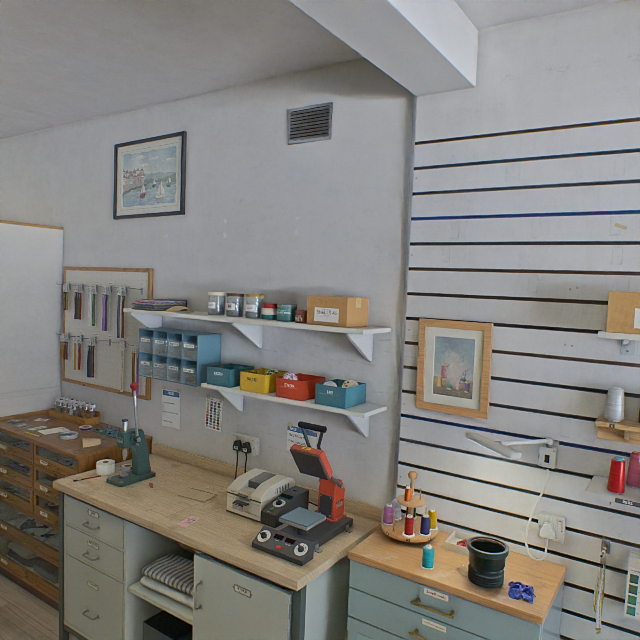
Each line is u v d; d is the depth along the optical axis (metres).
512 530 2.041
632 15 1.771
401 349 2.267
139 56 2.422
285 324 2.315
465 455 2.133
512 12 1.904
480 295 2.081
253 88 2.681
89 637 2.586
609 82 1.816
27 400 3.489
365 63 2.338
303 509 2.192
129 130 3.206
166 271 3.065
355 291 2.401
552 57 1.911
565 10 1.870
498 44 2.012
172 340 2.864
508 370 2.032
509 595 1.728
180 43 2.274
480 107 2.057
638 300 1.624
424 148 2.185
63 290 3.529
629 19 1.776
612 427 1.761
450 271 2.143
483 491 2.098
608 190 1.829
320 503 2.275
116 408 3.354
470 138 2.097
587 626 1.905
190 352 2.767
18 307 3.400
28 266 3.434
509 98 1.997
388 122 2.288
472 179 2.083
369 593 1.957
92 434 3.152
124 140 3.234
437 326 2.144
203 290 2.911
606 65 1.819
